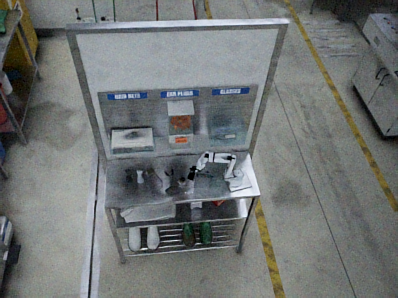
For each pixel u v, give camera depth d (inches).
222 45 70.87
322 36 199.76
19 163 135.98
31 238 117.32
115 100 78.24
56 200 126.65
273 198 131.26
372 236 123.37
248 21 68.20
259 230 122.86
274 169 139.68
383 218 128.05
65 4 173.47
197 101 81.42
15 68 158.78
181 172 92.92
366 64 157.66
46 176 132.83
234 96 81.57
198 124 87.54
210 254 116.64
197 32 67.90
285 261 116.29
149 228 112.09
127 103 79.35
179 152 96.06
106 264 113.00
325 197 132.56
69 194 128.43
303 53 188.83
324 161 143.34
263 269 114.28
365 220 127.21
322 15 213.92
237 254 117.06
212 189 90.04
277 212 127.64
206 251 117.22
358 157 145.46
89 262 113.16
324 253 118.65
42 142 142.93
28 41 164.13
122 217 96.91
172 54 71.14
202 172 87.23
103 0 174.16
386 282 113.43
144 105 80.44
